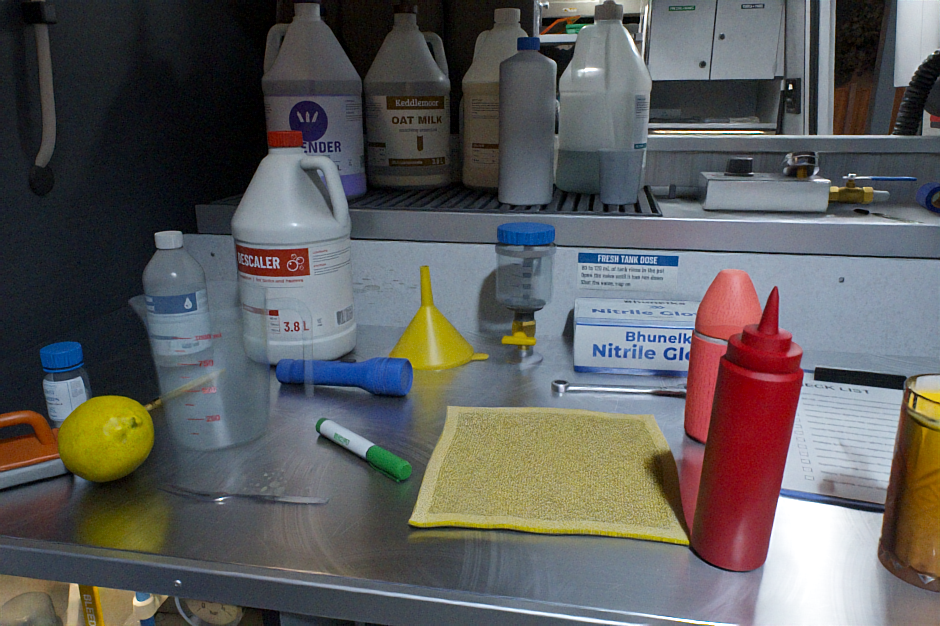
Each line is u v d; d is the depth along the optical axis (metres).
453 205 1.081
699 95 4.277
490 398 0.816
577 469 0.654
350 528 0.574
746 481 0.495
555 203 1.074
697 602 0.490
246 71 1.264
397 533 0.567
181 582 0.531
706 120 3.860
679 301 0.960
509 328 1.039
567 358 0.938
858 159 1.231
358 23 1.332
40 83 0.797
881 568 0.525
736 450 0.492
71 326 0.933
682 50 3.671
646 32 3.935
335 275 0.902
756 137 1.239
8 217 0.802
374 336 1.026
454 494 0.614
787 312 0.958
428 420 0.762
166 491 0.615
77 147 0.889
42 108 0.806
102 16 0.894
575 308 0.933
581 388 0.831
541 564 0.529
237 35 1.214
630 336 0.867
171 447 0.707
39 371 0.884
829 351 0.960
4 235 0.801
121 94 0.952
